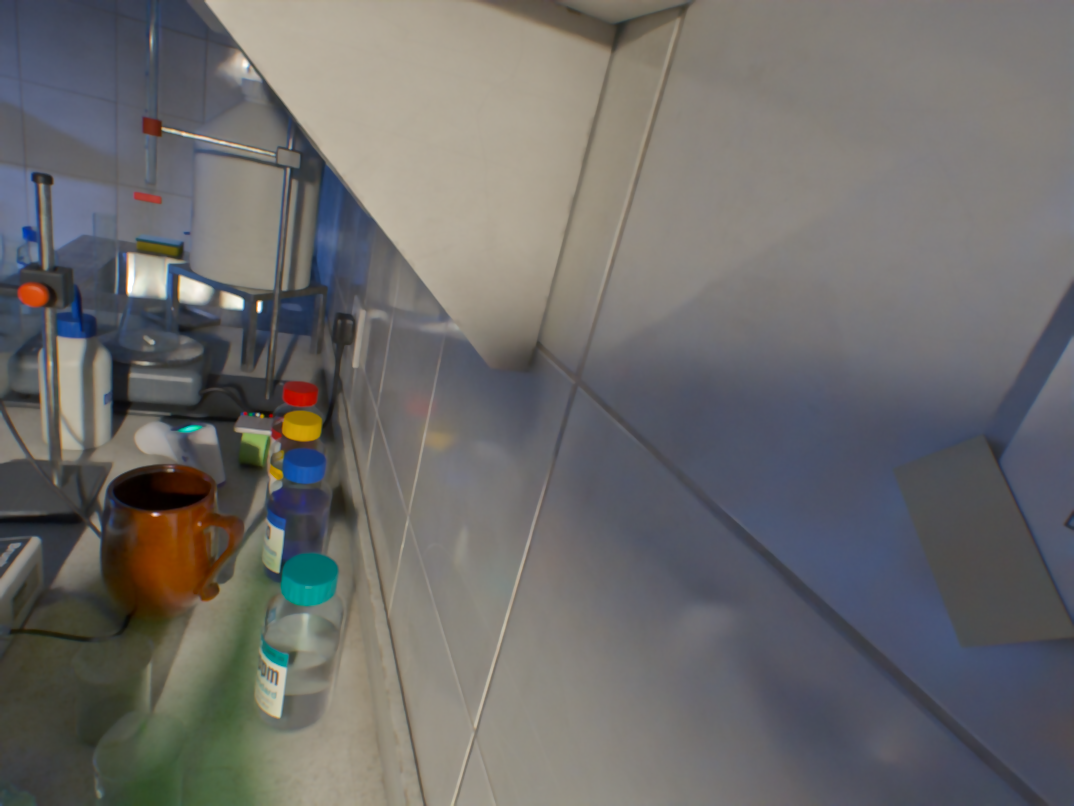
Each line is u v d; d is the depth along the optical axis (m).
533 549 0.277
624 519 0.212
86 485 0.665
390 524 0.565
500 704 0.297
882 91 0.133
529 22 0.231
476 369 0.372
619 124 0.237
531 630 0.272
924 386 0.119
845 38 0.143
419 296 0.531
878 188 0.132
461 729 0.345
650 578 0.195
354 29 0.214
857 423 0.132
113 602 0.517
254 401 0.965
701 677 0.170
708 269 0.182
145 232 1.747
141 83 1.603
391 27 0.217
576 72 0.244
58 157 1.612
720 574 0.167
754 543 0.157
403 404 0.555
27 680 0.459
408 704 0.454
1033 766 0.098
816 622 0.137
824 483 0.138
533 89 0.241
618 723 0.205
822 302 0.143
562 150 0.255
